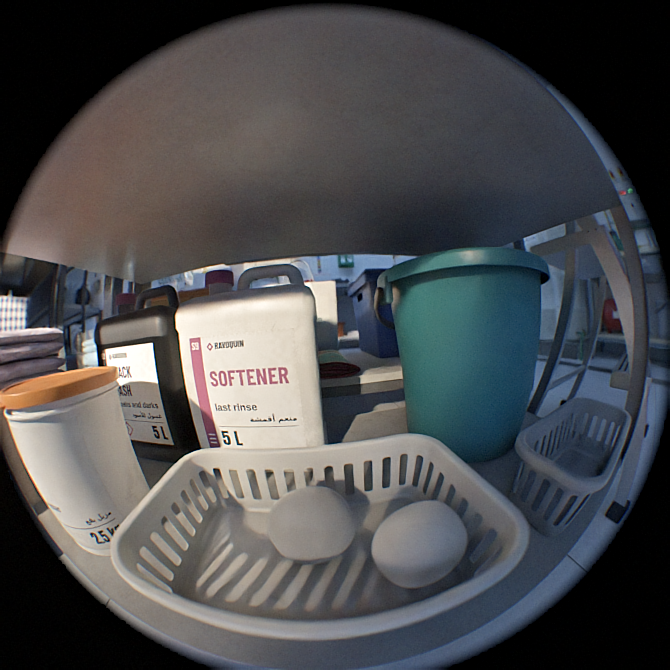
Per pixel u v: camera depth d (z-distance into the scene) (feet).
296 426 0.801
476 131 0.257
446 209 0.746
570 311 0.665
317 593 0.255
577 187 0.208
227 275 0.901
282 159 0.458
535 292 0.534
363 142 0.401
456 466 0.419
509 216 0.662
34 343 0.353
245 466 0.577
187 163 0.358
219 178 0.479
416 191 0.641
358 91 0.215
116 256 0.690
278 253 1.291
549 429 0.447
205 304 0.748
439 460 0.499
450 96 0.170
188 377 0.767
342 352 3.391
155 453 0.758
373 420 1.335
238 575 0.285
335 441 1.107
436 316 0.703
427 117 0.266
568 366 2.453
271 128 0.322
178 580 0.184
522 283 0.519
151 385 0.751
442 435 0.762
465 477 0.374
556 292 3.218
